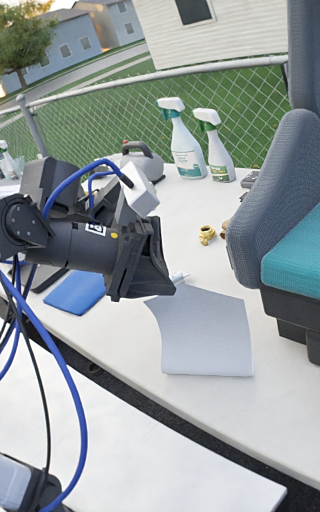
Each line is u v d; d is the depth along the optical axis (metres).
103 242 0.465
